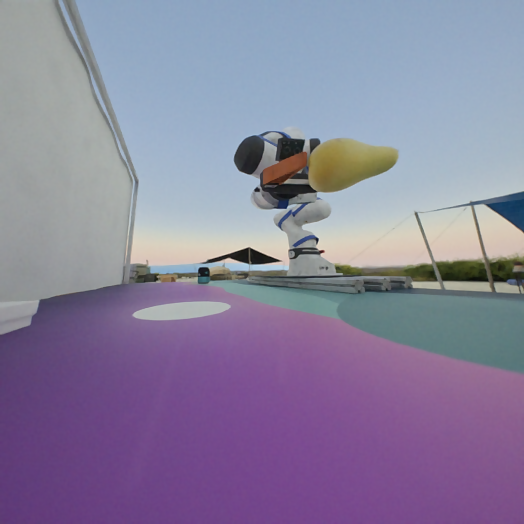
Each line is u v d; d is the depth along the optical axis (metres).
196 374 0.083
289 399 0.066
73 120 0.450
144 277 8.189
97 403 0.065
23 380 0.081
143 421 0.057
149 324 0.169
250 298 0.332
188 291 0.488
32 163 0.348
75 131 0.459
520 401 0.063
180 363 0.094
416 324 0.155
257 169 0.408
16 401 0.067
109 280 0.805
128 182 1.013
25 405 0.065
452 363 0.089
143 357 0.101
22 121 0.316
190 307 0.252
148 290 0.540
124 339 0.130
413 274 12.129
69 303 0.308
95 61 0.490
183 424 0.056
